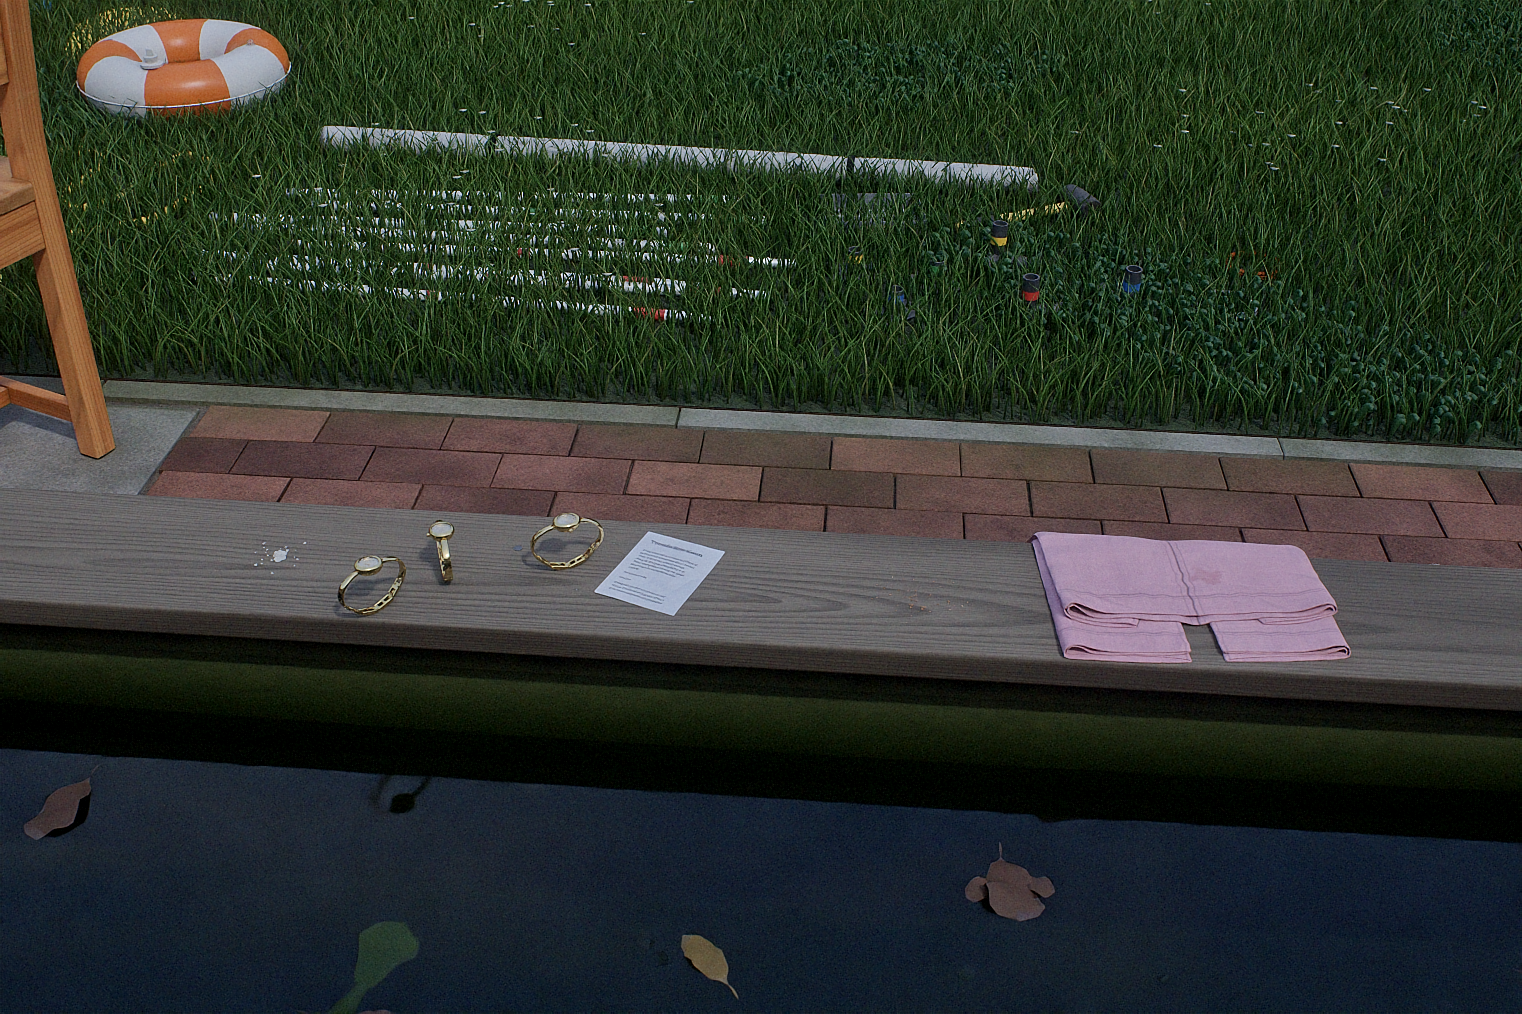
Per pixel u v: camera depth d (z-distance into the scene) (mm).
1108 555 1405
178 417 2704
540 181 3411
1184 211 3501
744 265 3137
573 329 2844
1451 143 3857
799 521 2471
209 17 4521
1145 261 3204
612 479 2564
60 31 4221
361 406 2743
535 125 3725
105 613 1343
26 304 2937
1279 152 3676
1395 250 3286
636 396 2771
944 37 4203
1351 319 2900
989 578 1391
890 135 3660
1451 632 1337
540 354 2761
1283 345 2909
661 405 2762
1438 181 3531
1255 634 1324
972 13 4486
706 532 1443
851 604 1357
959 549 1427
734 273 3127
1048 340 2975
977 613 1349
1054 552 1400
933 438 2690
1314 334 2928
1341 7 4786
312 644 1412
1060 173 3597
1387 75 4108
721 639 1315
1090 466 2640
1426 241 3349
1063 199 3456
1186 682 1301
